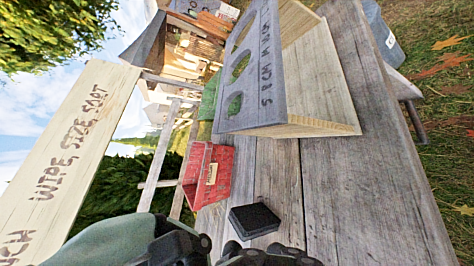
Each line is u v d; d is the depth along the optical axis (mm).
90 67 546
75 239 99
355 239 168
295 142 280
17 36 2120
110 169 2313
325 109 237
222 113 250
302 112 276
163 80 688
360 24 233
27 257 366
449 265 117
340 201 191
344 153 202
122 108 558
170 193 2649
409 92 591
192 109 3361
